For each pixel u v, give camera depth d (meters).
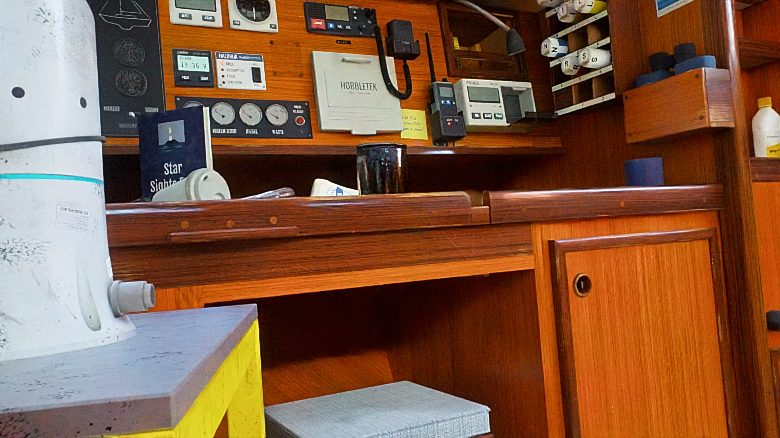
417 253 1.015
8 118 0.434
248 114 1.373
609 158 1.619
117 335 0.466
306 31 1.481
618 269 1.193
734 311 1.327
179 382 0.289
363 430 1.032
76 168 0.465
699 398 1.265
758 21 1.901
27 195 0.436
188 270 0.854
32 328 0.423
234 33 1.400
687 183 1.423
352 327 1.646
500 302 1.211
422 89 1.594
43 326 0.427
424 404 1.169
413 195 0.997
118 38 1.284
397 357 1.595
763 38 1.890
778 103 1.860
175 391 0.275
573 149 1.729
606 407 1.153
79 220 0.463
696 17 1.385
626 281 1.200
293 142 1.411
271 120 1.394
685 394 1.248
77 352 0.421
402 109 1.555
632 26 1.494
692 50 1.342
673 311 1.251
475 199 1.981
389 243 0.994
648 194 1.234
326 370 1.564
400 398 1.228
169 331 0.506
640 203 1.222
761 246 1.378
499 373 1.224
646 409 1.198
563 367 1.117
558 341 1.125
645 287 1.221
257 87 1.392
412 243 1.012
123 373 0.325
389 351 1.633
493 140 1.662
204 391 0.357
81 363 0.370
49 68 0.454
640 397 1.193
